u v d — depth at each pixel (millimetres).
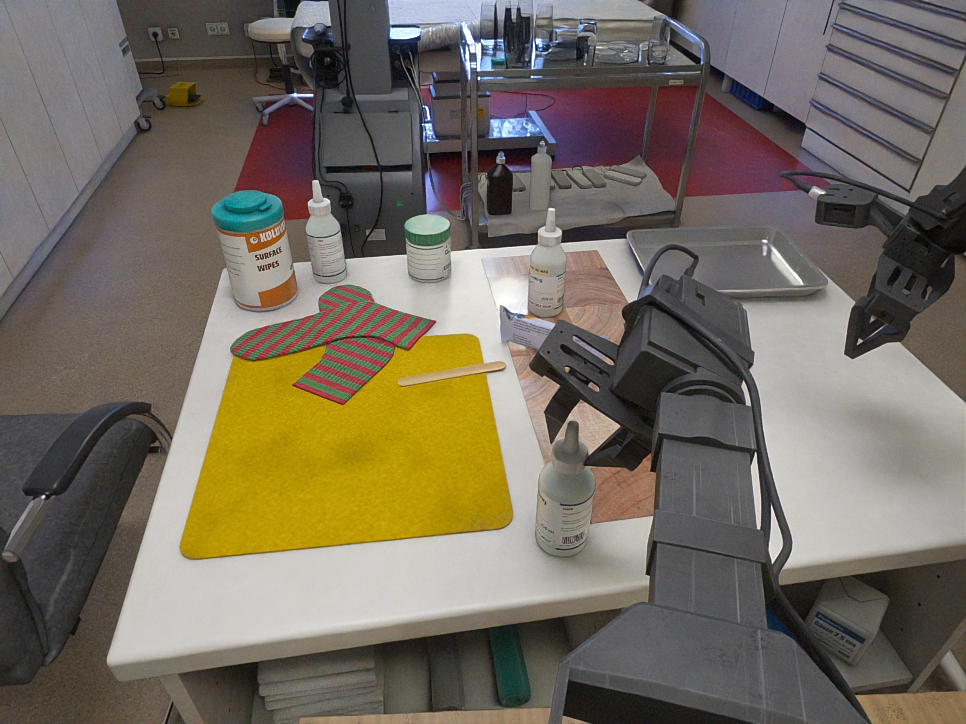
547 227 948
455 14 3206
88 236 2925
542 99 4488
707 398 343
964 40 2690
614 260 1159
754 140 3885
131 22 4797
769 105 4299
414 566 670
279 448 795
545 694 938
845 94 3392
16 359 2236
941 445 807
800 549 688
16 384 2134
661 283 547
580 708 231
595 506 729
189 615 627
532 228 2589
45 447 1207
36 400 2073
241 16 4880
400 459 782
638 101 4459
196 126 4043
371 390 879
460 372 906
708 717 216
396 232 2606
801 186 672
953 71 2734
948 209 584
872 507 731
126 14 4763
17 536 866
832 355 947
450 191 3313
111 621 1491
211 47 4970
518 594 645
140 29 4831
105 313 2453
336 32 2363
